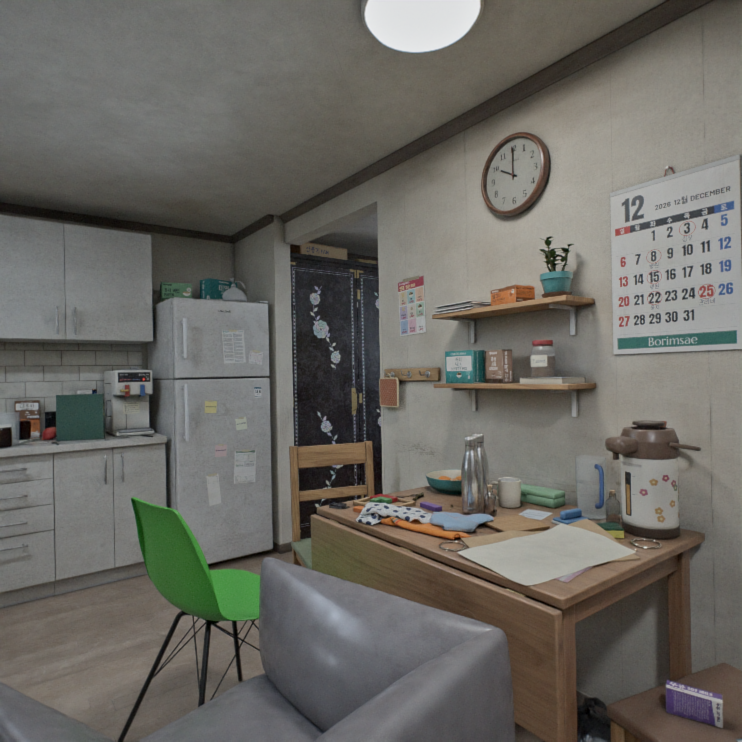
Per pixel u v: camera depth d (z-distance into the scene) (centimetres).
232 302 338.6
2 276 296.9
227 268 409.6
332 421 392.5
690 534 149.8
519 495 183.0
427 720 75.7
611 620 177.0
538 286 198.1
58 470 291.1
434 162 242.1
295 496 243.7
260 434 349.0
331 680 105.1
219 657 225.8
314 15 159.7
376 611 109.7
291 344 363.6
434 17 152.1
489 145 216.0
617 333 173.2
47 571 287.4
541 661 110.6
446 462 238.8
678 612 150.0
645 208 165.3
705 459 153.3
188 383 321.1
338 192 304.5
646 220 165.1
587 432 183.0
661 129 161.7
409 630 103.0
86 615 268.6
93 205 329.8
